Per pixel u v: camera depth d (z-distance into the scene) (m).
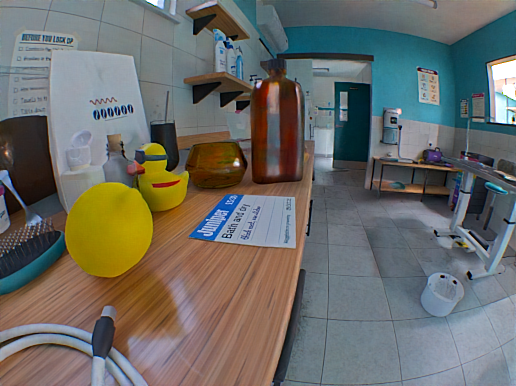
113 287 0.106
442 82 2.051
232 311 0.099
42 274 0.095
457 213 1.305
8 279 0.060
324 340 0.759
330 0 1.738
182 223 0.205
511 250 0.752
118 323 0.079
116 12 0.433
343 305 0.966
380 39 2.251
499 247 0.631
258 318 0.094
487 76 1.105
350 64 4.288
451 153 2.294
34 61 0.243
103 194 0.093
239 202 0.260
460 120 1.977
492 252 0.700
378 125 2.674
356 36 2.373
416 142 2.510
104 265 0.089
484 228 1.195
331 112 6.160
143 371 0.055
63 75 0.185
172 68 0.788
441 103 2.164
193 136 0.990
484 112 1.357
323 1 1.790
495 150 1.222
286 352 0.135
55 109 0.176
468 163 1.130
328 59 2.642
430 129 2.361
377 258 1.339
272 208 0.239
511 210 0.567
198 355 0.070
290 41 2.734
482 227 1.295
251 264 0.142
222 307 0.102
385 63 2.352
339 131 4.244
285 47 2.612
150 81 0.681
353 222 1.959
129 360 0.059
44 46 0.253
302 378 0.570
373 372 0.509
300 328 0.855
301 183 0.339
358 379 0.500
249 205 0.249
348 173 4.010
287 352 0.135
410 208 2.145
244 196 0.281
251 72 1.801
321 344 0.738
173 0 0.687
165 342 0.075
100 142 0.237
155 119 0.745
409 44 2.088
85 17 0.336
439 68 1.998
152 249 0.156
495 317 0.363
